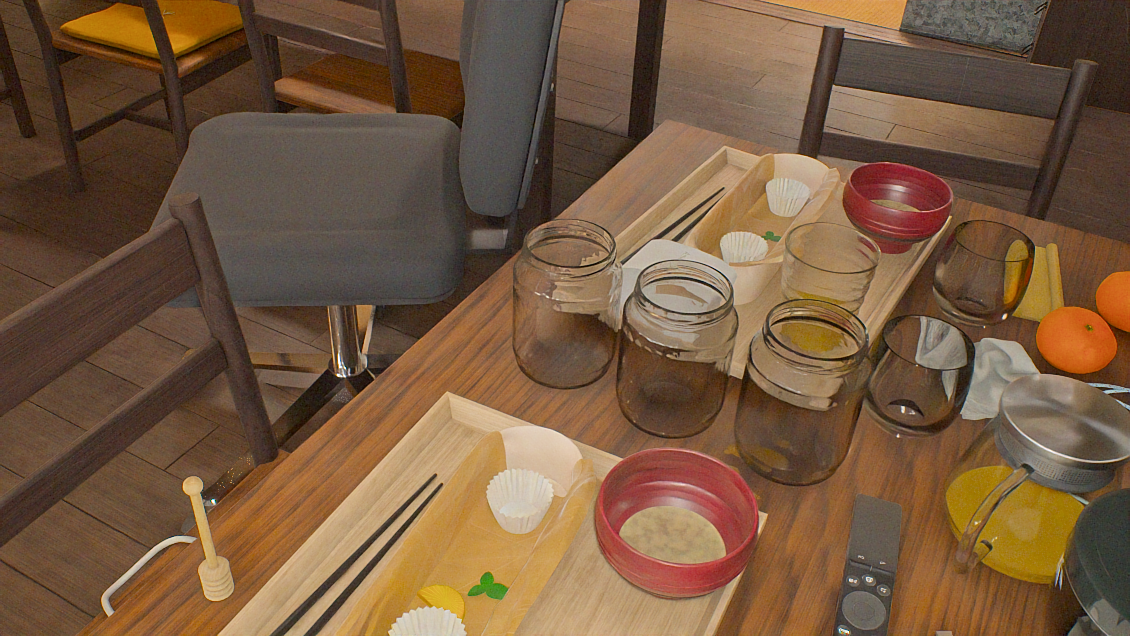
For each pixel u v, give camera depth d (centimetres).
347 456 81.8
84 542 161.1
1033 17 346.3
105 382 192.5
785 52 345.6
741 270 97.3
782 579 73.6
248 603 67.3
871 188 113.6
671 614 69.9
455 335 95.4
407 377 90.1
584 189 261.7
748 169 124.0
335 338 170.9
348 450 82.4
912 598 72.7
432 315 214.4
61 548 159.9
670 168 124.6
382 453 82.2
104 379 193.1
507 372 91.3
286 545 74.1
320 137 164.3
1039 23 331.9
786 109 307.6
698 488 74.7
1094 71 143.0
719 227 106.8
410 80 219.1
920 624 70.9
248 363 112.6
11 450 176.8
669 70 328.2
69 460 94.5
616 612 69.9
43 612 150.2
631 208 116.2
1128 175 281.9
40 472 92.3
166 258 100.2
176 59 222.7
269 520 76.0
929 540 77.3
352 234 140.0
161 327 206.9
